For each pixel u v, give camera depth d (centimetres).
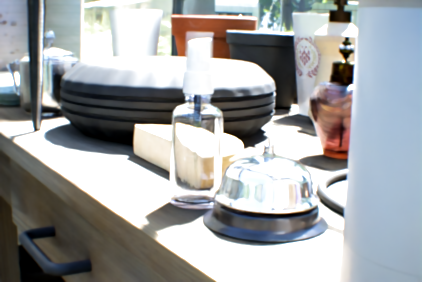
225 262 35.1
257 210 38.8
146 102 63.8
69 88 68.8
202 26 105.7
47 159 59.1
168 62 82.0
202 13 136.5
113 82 65.0
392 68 23.4
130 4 1914.7
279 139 72.8
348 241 26.8
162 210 44.4
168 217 42.9
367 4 24.6
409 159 23.2
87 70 68.5
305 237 39.1
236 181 39.9
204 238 39.0
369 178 25.0
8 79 154.2
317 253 36.8
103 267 51.1
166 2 1973.0
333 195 49.6
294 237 38.8
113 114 64.9
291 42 94.7
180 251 37.0
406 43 22.7
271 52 94.5
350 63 61.4
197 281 35.1
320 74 82.8
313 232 39.7
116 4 1957.0
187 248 37.2
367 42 24.7
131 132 65.2
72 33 189.1
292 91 98.9
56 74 83.6
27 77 83.8
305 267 34.6
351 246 26.5
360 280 25.8
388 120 23.8
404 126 23.2
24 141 67.3
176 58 84.0
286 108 99.3
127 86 64.2
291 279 33.0
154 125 62.0
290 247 37.8
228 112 66.0
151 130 58.9
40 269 151.8
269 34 93.4
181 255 36.6
